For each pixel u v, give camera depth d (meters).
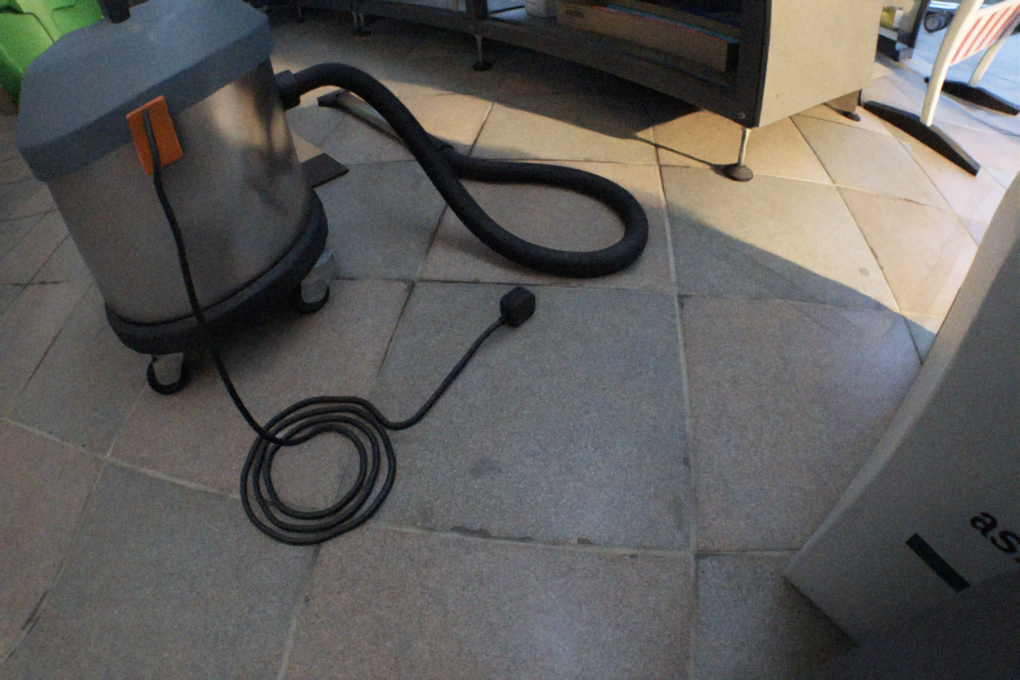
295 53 1.673
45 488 0.489
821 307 0.617
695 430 0.514
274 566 0.440
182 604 0.407
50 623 0.372
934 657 0.088
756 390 0.540
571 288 0.670
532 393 0.561
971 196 0.831
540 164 0.826
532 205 0.802
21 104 0.336
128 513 0.474
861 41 0.816
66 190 0.376
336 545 0.455
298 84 0.570
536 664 0.375
